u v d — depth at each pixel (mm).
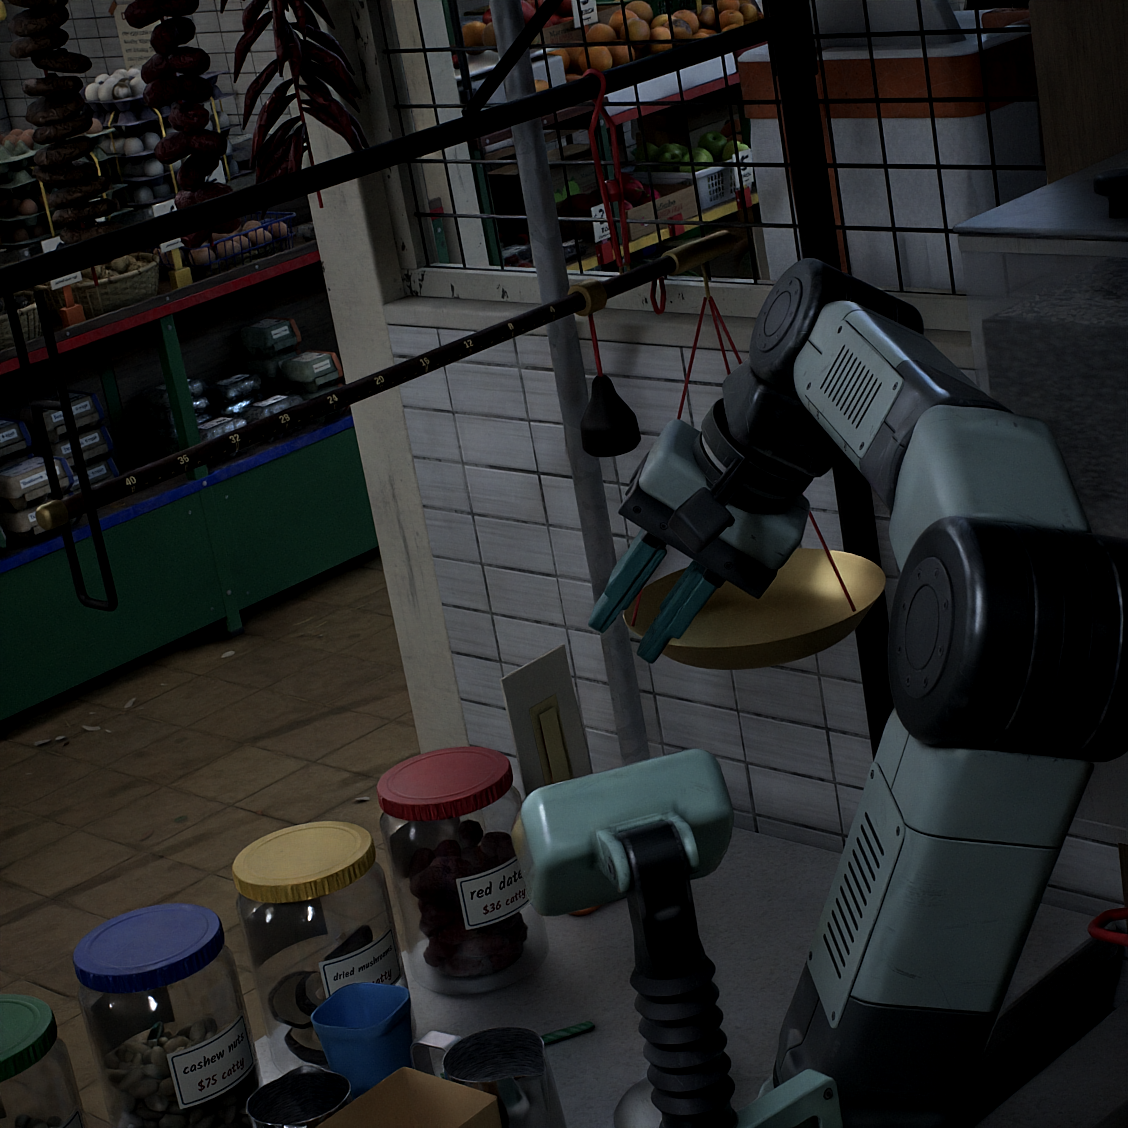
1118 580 1085
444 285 2355
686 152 6625
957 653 1070
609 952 2095
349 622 5506
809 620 1969
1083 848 2017
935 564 1101
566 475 2288
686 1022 1082
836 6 2038
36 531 5165
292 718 5032
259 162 2027
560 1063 1941
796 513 1452
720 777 1107
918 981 1158
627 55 6250
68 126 1840
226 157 5760
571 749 2179
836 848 2215
